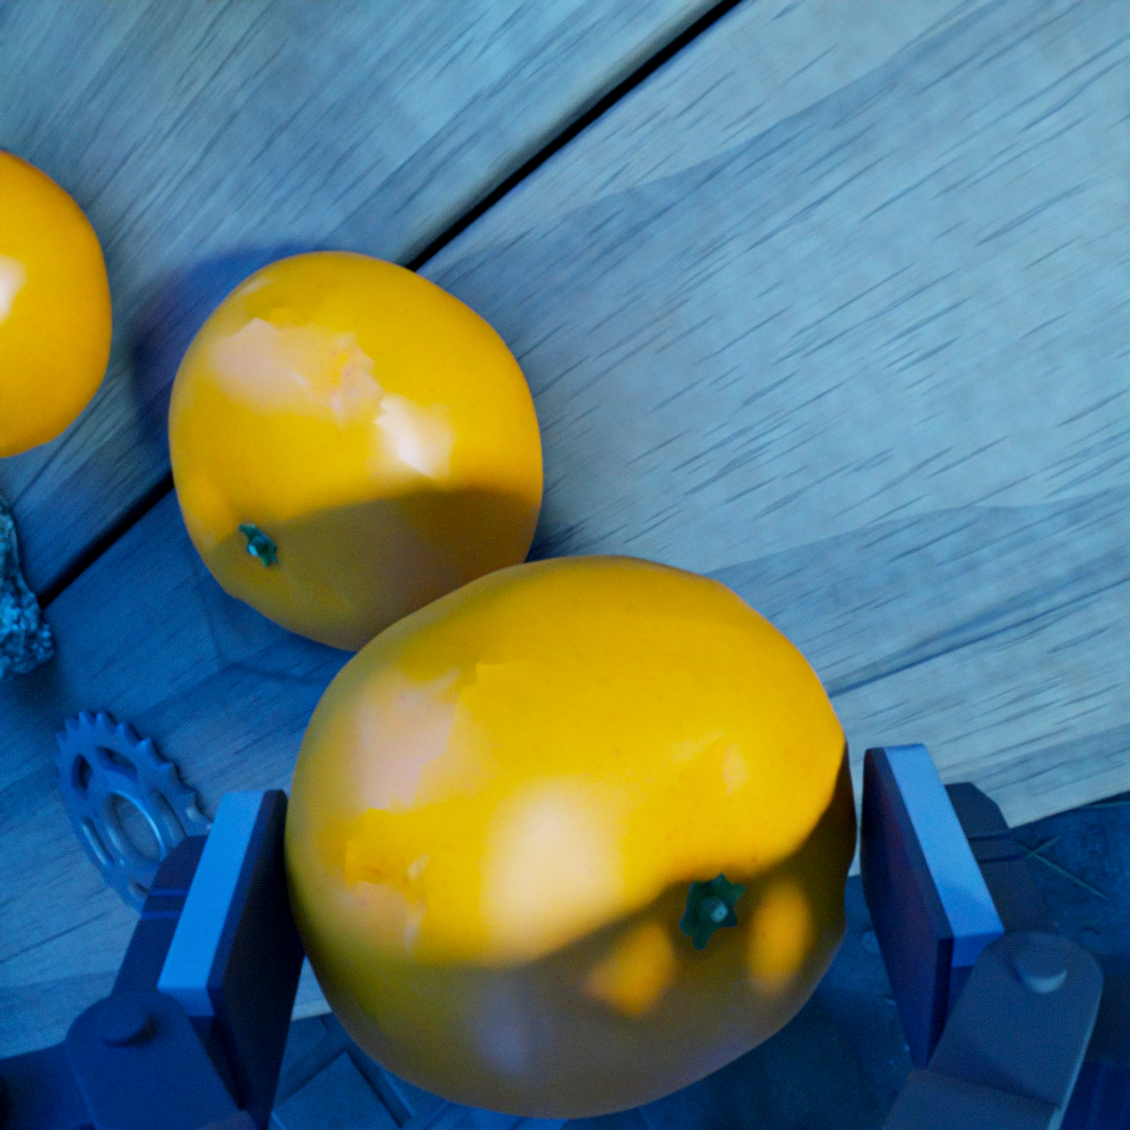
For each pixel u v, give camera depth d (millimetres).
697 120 200
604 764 137
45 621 358
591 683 140
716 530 226
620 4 200
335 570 213
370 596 215
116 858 376
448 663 142
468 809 134
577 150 214
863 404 202
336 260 216
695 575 159
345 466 202
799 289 201
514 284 230
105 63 267
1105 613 192
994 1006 115
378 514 205
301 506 207
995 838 146
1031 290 181
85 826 382
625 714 139
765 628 156
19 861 426
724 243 205
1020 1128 97
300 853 146
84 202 286
